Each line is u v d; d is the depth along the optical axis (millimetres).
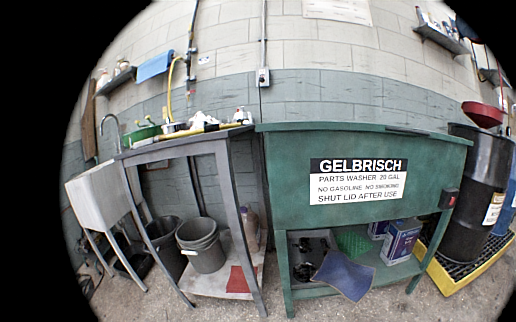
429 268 889
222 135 397
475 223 635
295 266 815
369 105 935
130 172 763
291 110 930
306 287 707
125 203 716
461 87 844
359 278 732
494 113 442
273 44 758
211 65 771
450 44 610
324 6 641
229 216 500
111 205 586
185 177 1032
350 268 776
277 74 839
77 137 635
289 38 747
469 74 775
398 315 676
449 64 769
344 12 660
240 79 832
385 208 515
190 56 688
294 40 755
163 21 526
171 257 804
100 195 496
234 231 522
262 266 874
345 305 809
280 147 423
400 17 641
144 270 861
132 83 694
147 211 952
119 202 659
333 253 866
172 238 788
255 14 651
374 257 864
